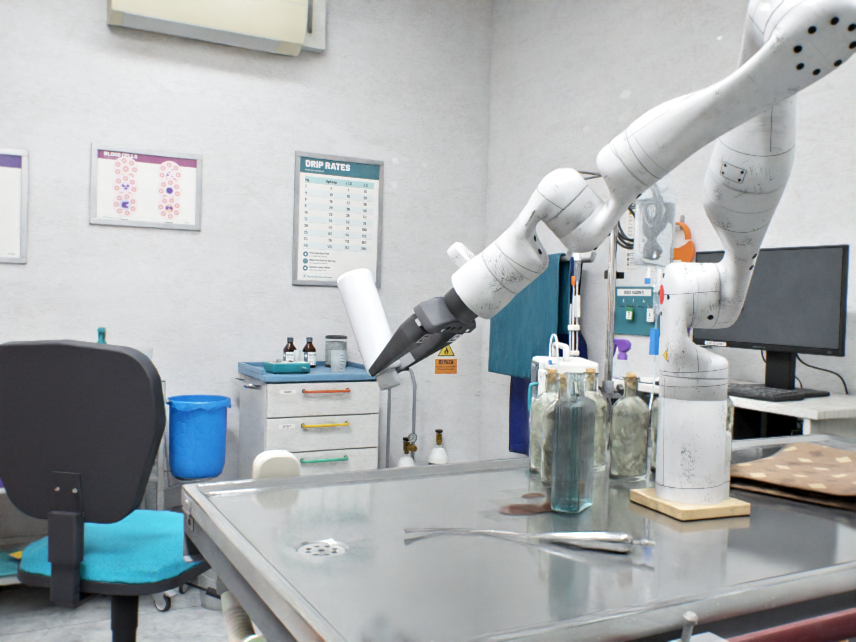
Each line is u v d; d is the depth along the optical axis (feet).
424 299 13.801
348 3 12.952
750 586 2.620
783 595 2.685
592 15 11.810
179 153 11.772
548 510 3.619
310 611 2.303
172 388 11.885
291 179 12.617
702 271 3.625
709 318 3.621
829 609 2.822
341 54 12.929
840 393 8.259
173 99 11.739
